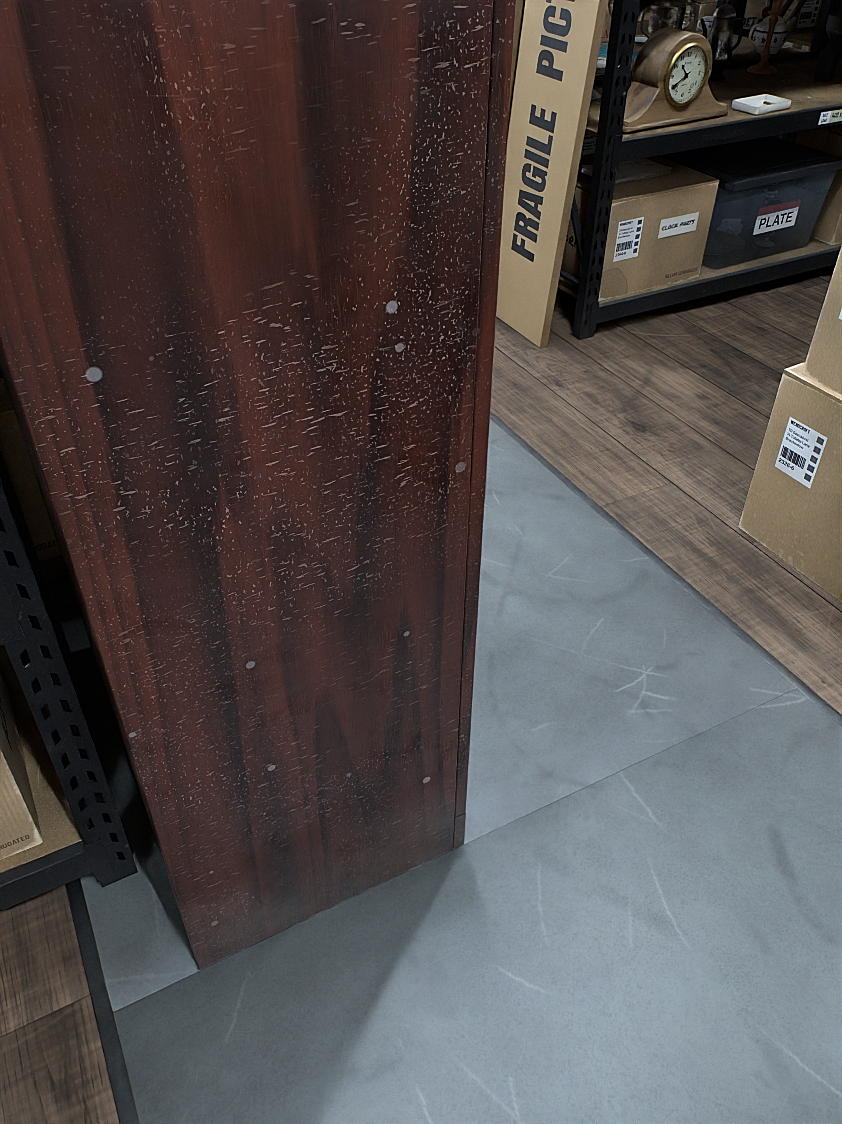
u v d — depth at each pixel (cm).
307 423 85.9
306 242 75.5
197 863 116.9
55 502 78.2
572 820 151.5
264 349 79.3
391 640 109.9
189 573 89.4
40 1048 123.4
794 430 191.5
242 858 120.9
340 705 112.4
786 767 160.3
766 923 137.6
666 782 157.6
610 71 245.1
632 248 287.8
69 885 142.0
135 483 80.8
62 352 71.1
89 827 138.2
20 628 107.2
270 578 94.9
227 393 80.0
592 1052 123.1
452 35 71.5
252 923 131.2
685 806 153.8
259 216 72.4
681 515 218.9
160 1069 121.3
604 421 253.4
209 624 94.5
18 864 133.8
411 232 79.6
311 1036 124.5
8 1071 121.2
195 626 93.7
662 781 157.8
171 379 76.7
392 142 74.1
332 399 85.7
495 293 87.6
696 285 304.6
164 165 66.9
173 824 110.2
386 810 131.0
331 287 78.9
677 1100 118.7
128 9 60.4
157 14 61.3
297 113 69.2
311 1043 123.8
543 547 208.9
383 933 136.0
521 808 153.3
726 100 295.7
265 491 88.1
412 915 138.2
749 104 289.7
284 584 96.3
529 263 283.1
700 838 149.0
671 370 277.3
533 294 284.9
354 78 69.8
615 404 260.9
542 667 179.0
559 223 265.5
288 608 98.6
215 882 121.1
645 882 142.7
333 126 71.1
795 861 145.9
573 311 310.8
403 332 85.2
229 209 70.9
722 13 306.3
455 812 140.8
